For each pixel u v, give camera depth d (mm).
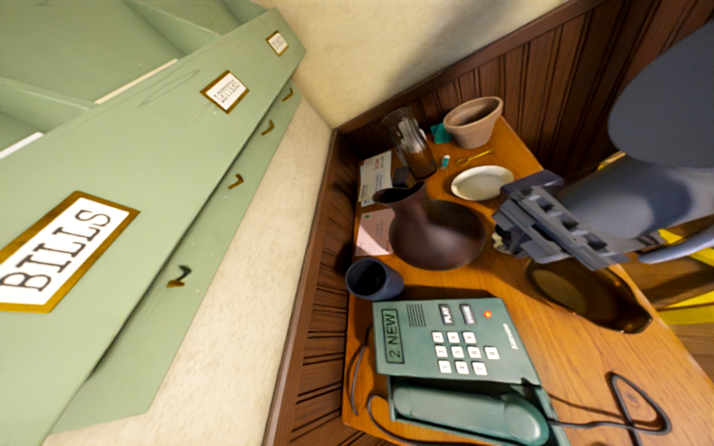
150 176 160
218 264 261
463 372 262
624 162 120
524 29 436
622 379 221
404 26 454
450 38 468
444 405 244
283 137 465
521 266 326
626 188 117
